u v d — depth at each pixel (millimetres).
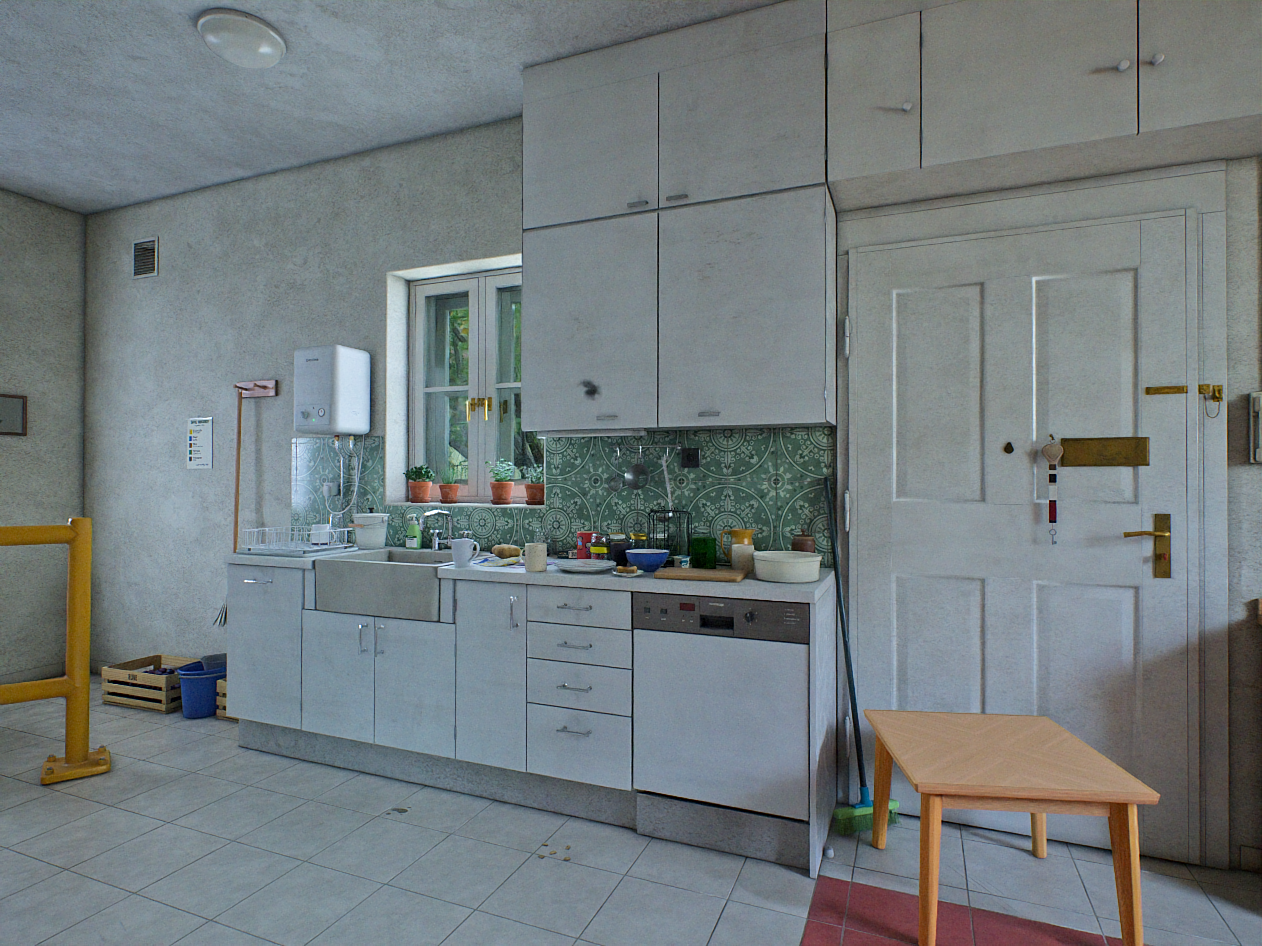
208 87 3055
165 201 4249
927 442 2574
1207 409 2265
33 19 2604
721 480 2900
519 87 3051
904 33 2338
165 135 3484
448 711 2719
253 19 2579
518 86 3043
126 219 4388
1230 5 2003
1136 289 2332
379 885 2144
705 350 2593
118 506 4394
